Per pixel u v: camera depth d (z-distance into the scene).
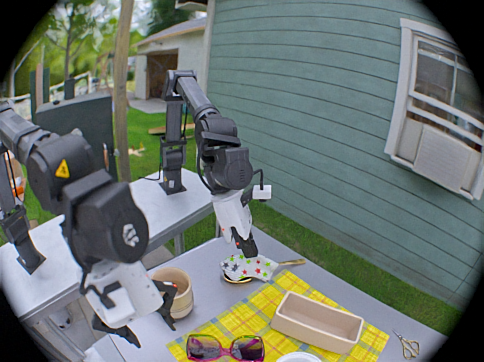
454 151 0.961
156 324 0.410
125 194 0.199
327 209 2.053
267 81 2.120
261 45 2.021
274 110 2.171
